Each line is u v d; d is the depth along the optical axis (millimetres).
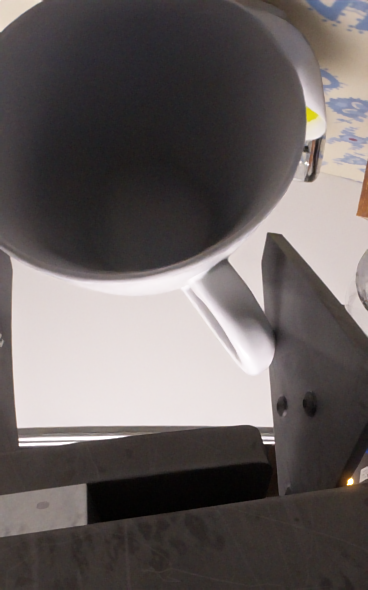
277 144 71
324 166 492
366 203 359
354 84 201
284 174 67
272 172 73
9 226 58
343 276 670
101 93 69
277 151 71
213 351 700
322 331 73
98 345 626
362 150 373
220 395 761
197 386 735
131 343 644
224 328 91
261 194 75
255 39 52
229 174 106
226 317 88
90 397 681
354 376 65
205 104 81
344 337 66
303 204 568
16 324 550
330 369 72
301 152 65
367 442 68
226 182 111
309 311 77
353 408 67
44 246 70
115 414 719
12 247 55
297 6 112
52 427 691
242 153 91
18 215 65
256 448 51
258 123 75
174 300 619
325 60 171
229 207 114
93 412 702
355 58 162
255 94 67
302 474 93
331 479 79
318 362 77
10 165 60
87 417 704
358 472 227
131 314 611
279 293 91
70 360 625
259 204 72
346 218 600
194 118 89
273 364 102
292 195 554
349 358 65
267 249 95
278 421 104
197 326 661
